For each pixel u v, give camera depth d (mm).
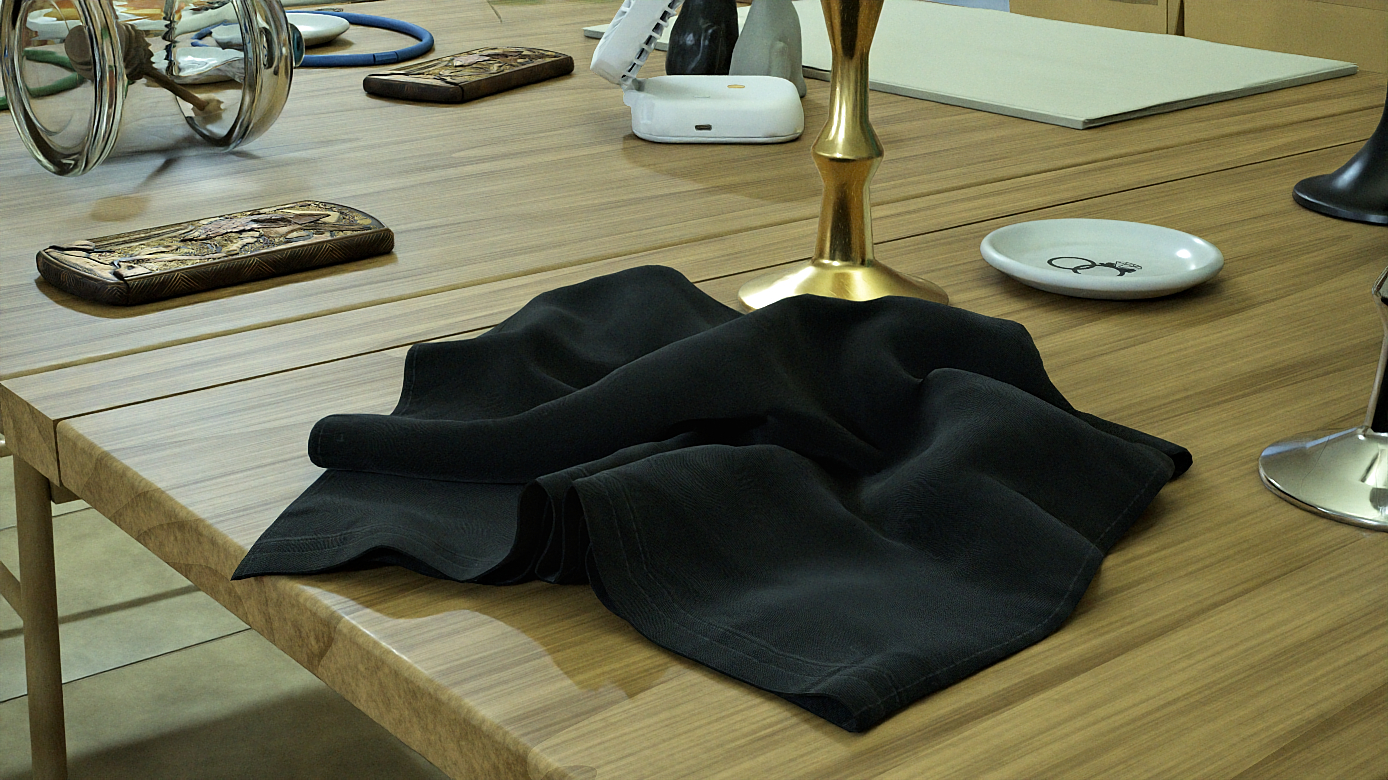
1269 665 482
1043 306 777
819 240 770
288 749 1946
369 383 683
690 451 546
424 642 492
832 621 495
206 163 1013
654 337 656
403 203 931
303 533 546
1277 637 497
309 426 641
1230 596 520
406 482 588
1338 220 916
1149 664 483
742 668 475
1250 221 913
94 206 923
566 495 506
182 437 630
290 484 592
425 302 777
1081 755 440
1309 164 1032
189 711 2018
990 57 1293
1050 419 562
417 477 587
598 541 502
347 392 673
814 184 974
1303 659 485
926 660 471
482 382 641
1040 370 595
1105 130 1109
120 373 691
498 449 576
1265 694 468
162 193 949
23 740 1957
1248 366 707
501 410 630
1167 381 690
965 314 606
